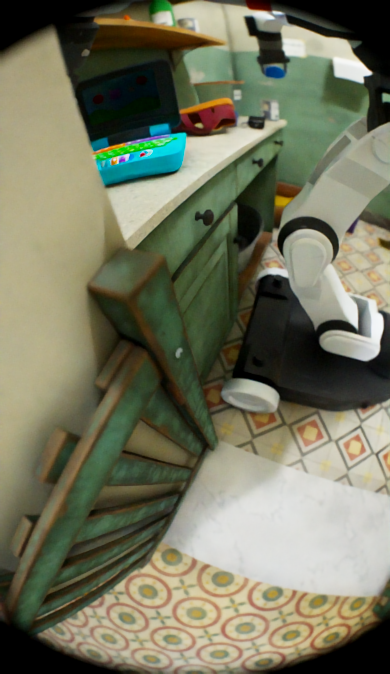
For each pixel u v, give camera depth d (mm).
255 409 849
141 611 467
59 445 134
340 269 1217
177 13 347
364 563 455
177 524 685
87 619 415
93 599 236
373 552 471
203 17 442
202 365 824
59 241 120
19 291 108
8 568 109
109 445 169
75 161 103
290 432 816
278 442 804
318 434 792
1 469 115
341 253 1289
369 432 749
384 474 642
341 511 612
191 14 388
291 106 1033
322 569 495
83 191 119
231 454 807
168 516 571
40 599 95
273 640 321
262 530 635
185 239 442
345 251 1297
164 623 430
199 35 360
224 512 693
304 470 730
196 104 866
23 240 99
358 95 713
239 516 678
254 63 831
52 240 115
